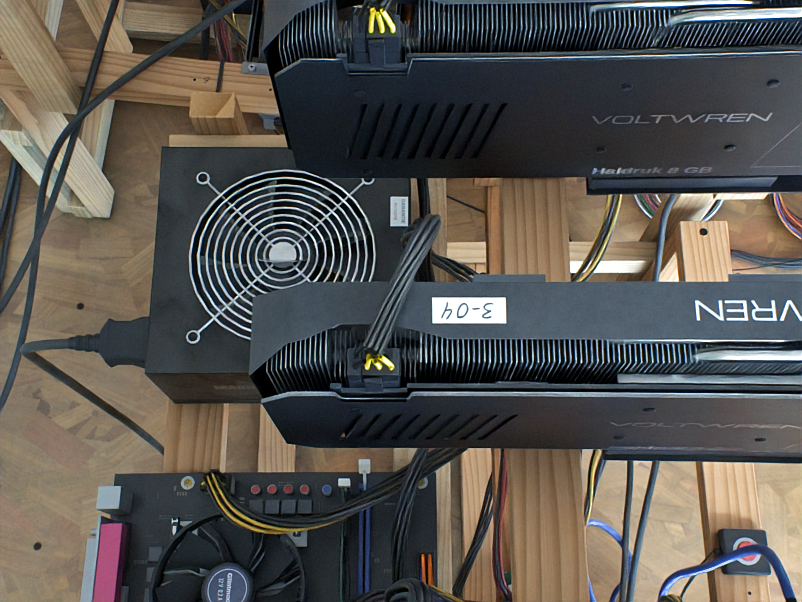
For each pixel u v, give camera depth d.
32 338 1.216
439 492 0.690
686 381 0.384
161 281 0.647
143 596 0.666
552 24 0.421
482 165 0.505
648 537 1.140
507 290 0.372
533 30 0.420
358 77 0.426
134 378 1.200
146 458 1.172
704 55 0.413
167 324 0.638
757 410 0.392
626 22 0.418
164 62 0.946
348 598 0.656
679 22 0.411
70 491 1.163
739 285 0.372
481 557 0.892
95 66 0.937
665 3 0.411
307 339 0.382
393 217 0.657
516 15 0.414
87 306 1.227
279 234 0.660
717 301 0.370
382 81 0.429
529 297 0.372
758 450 0.473
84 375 1.202
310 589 0.666
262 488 0.685
